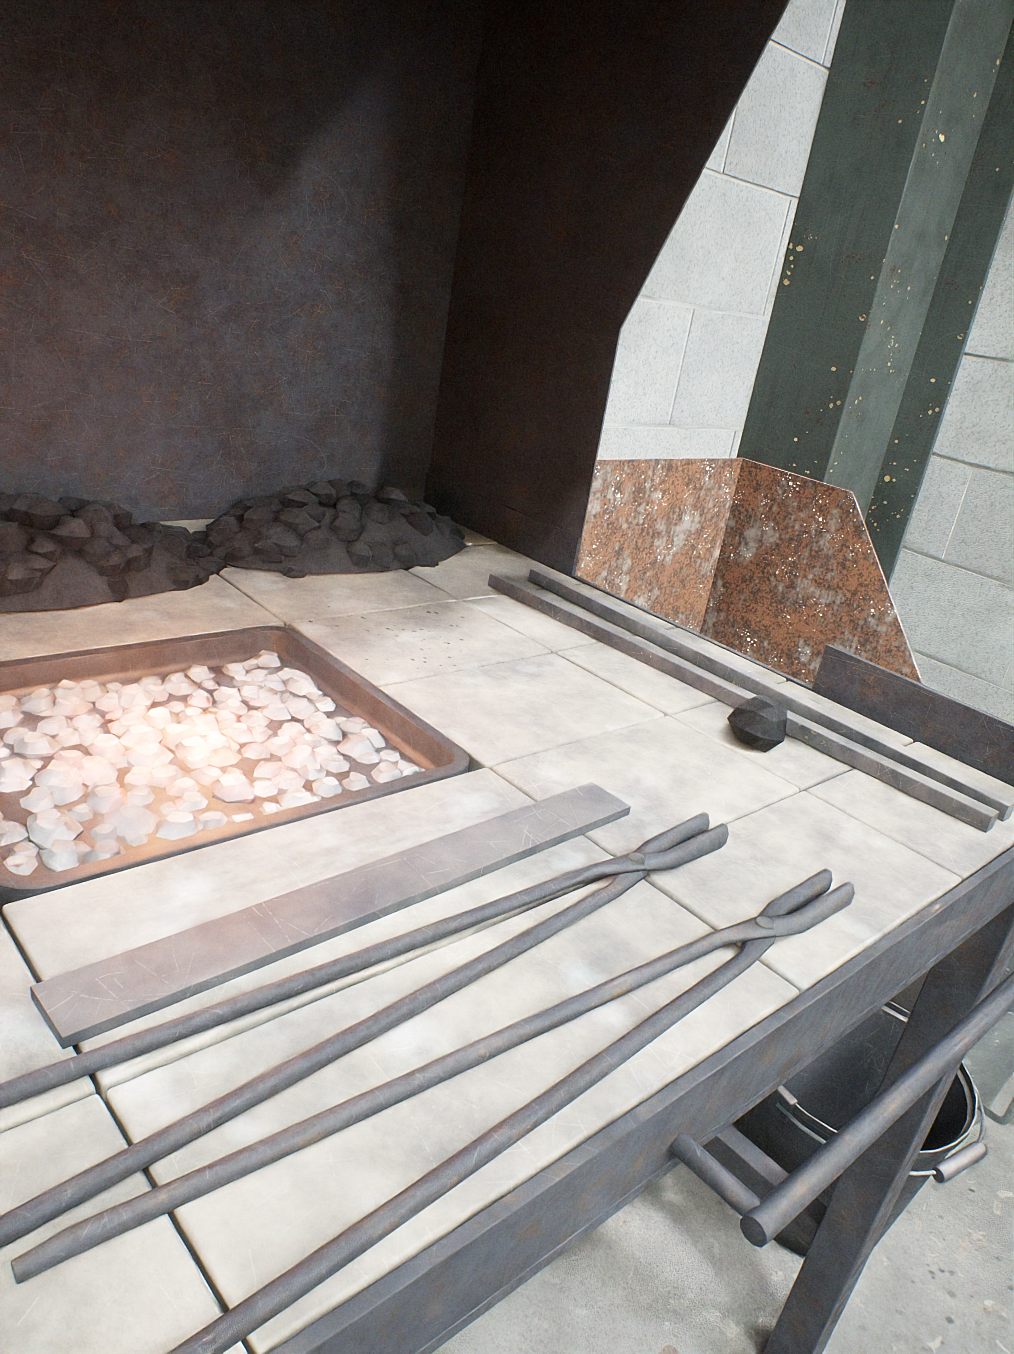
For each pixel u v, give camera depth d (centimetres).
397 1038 47.0
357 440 130.9
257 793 69.3
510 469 128.1
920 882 67.8
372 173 116.8
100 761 68.3
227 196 106.7
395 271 124.4
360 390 128.1
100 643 82.3
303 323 118.9
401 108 115.9
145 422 110.9
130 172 99.2
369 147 115.2
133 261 103.0
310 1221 37.5
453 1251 37.2
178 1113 41.0
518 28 114.4
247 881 56.1
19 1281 33.0
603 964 54.5
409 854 59.8
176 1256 35.3
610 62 105.4
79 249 99.0
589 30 106.8
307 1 103.7
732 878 64.6
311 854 59.6
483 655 93.5
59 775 65.6
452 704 82.6
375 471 134.9
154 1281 34.3
